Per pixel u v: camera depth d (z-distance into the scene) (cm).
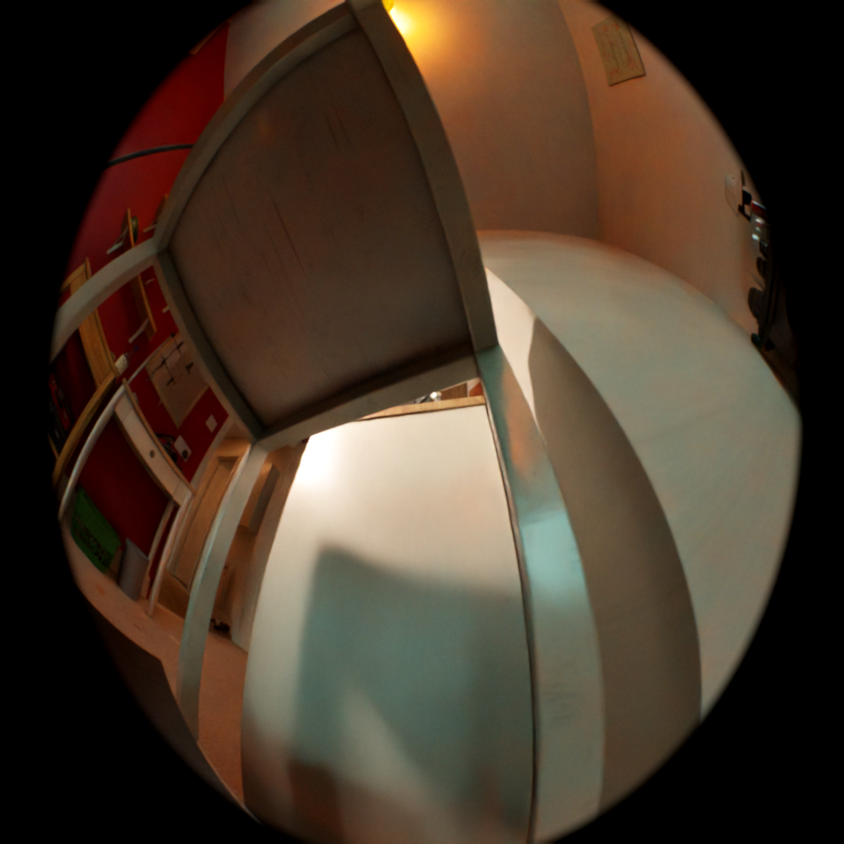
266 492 202.1
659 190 47.4
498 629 20.3
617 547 9.2
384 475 39.6
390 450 43.5
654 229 67.5
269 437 30.7
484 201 136.2
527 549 9.4
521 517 10.6
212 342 23.5
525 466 12.4
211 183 10.8
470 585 25.0
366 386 27.0
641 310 21.1
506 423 15.2
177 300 16.5
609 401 11.2
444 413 48.2
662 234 62.0
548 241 81.1
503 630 20.0
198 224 13.2
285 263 19.1
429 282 21.2
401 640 21.1
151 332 54.1
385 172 14.9
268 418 32.3
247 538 171.5
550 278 31.6
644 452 8.2
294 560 29.4
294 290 21.0
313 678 16.7
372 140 12.9
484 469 37.1
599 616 9.4
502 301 32.9
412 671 18.1
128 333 38.4
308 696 14.6
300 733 10.0
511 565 25.6
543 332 20.0
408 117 10.2
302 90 7.9
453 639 20.5
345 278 20.8
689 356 12.5
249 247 17.2
